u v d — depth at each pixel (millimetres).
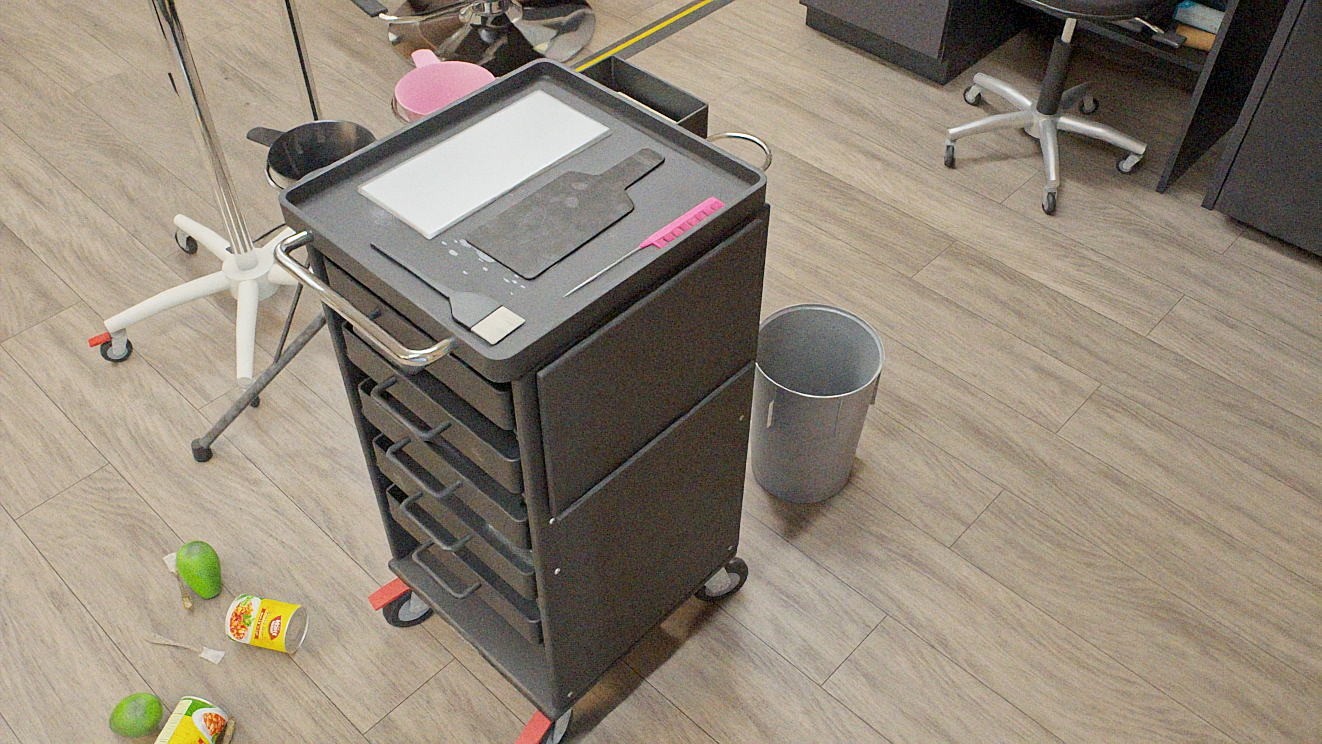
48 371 2247
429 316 1118
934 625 1852
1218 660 1809
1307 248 2446
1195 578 1917
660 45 3122
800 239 2540
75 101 2919
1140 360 2278
